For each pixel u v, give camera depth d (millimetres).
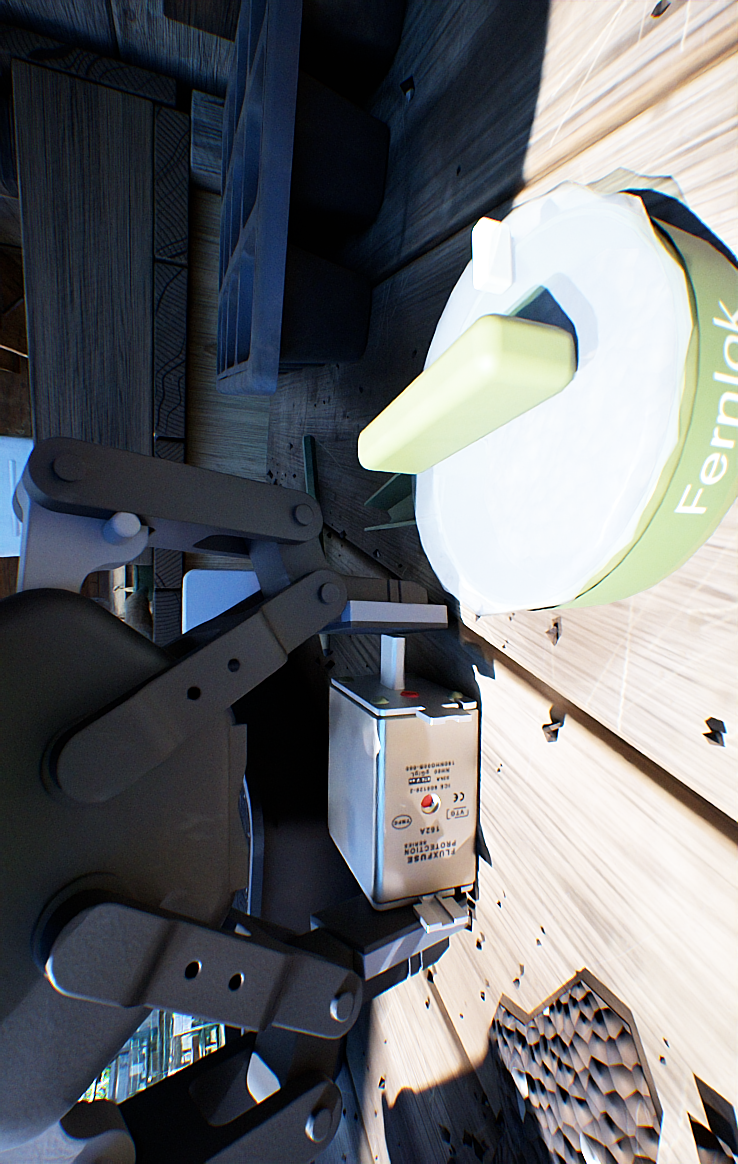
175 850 94
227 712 106
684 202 87
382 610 134
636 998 94
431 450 97
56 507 93
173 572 599
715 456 70
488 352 66
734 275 73
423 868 134
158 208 499
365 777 137
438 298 165
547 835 116
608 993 100
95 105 462
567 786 111
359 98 244
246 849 104
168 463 103
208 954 90
